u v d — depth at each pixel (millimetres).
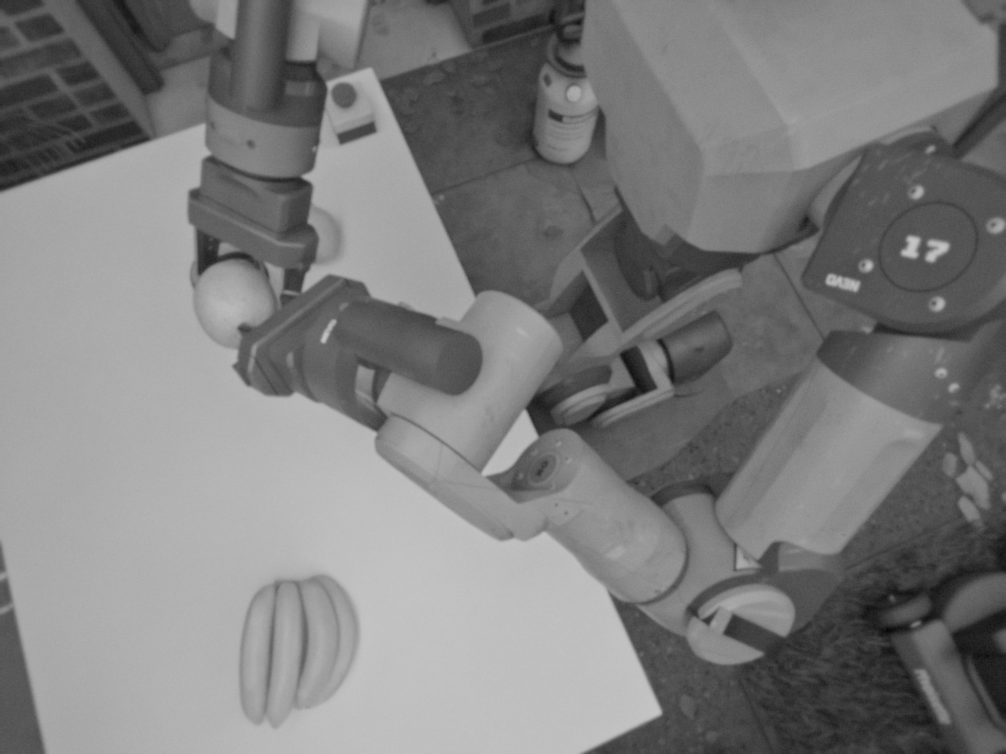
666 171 490
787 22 395
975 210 337
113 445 925
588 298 961
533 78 2014
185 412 940
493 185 1905
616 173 633
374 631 860
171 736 821
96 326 975
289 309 496
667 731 1506
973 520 1643
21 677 825
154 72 1932
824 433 416
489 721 831
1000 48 419
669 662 1549
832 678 1535
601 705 838
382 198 1043
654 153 497
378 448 364
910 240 363
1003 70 458
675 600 460
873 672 1495
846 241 394
